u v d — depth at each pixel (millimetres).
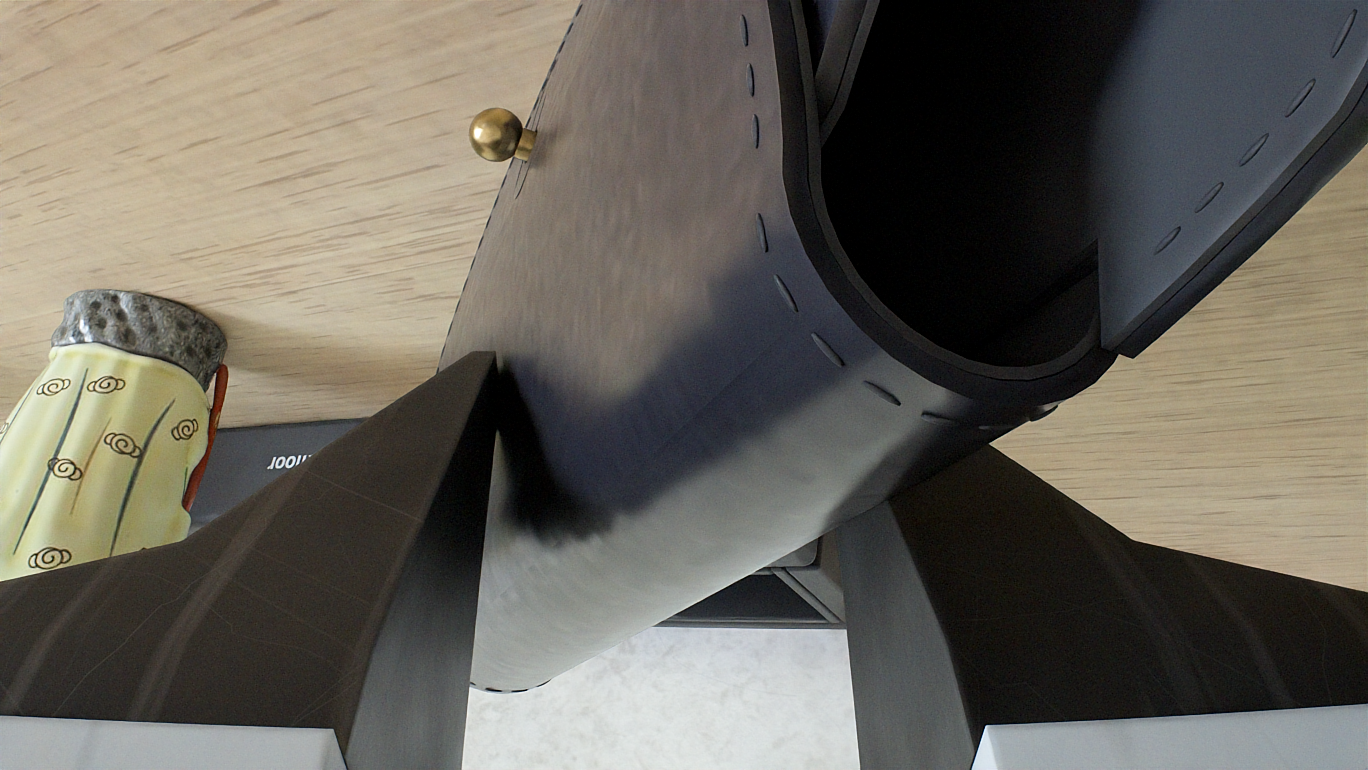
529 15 142
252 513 80
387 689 68
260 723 60
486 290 127
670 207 73
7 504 201
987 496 86
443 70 153
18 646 63
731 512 74
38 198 197
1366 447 217
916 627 75
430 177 177
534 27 144
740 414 65
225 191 188
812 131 58
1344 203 152
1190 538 272
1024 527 81
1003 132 80
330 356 242
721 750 402
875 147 106
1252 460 229
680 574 88
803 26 61
